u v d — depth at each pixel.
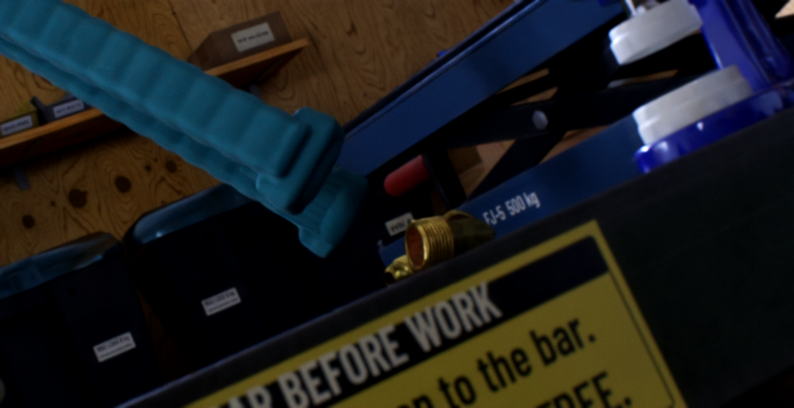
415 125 1.027
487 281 0.317
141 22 3.523
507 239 0.323
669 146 0.534
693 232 0.343
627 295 0.330
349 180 0.905
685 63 1.056
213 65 3.406
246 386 0.288
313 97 3.643
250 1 3.659
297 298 3.032
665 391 0.326
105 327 2.821
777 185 0.358
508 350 0.314
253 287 3.001
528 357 0.315
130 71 0.805
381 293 0.307
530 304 0.319
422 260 0.743
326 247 0.900
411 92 1.019
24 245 3.241
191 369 3.301
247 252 3.020
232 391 0.287
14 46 0.944
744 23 0.583
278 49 3.393
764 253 0.350
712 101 0.529
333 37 3.720
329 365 0.296
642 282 0.333
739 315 0.341
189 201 2.971
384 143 1.064
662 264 0.337
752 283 0.345
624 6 0.555
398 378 0.301
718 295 0.340
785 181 0.359
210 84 0.785
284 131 0.763
